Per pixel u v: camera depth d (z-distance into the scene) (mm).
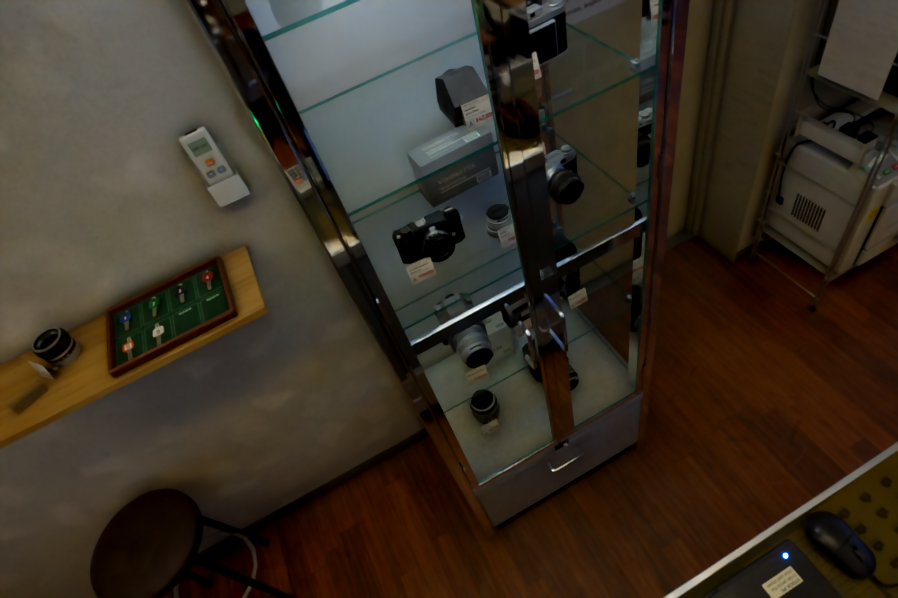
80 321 1139
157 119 960
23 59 823
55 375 1063
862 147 1573
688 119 1957
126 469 1472
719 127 1945
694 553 1619
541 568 1683
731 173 2002
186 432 1483
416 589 1721
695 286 2214
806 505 810
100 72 877
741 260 2246
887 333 1916
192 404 1428
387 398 1787
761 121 1760
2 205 936
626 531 1698
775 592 737
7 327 1077
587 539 1708
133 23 856
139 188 1021
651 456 1827
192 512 1436
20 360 1113
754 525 1631
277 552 1888
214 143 1009
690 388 1947
